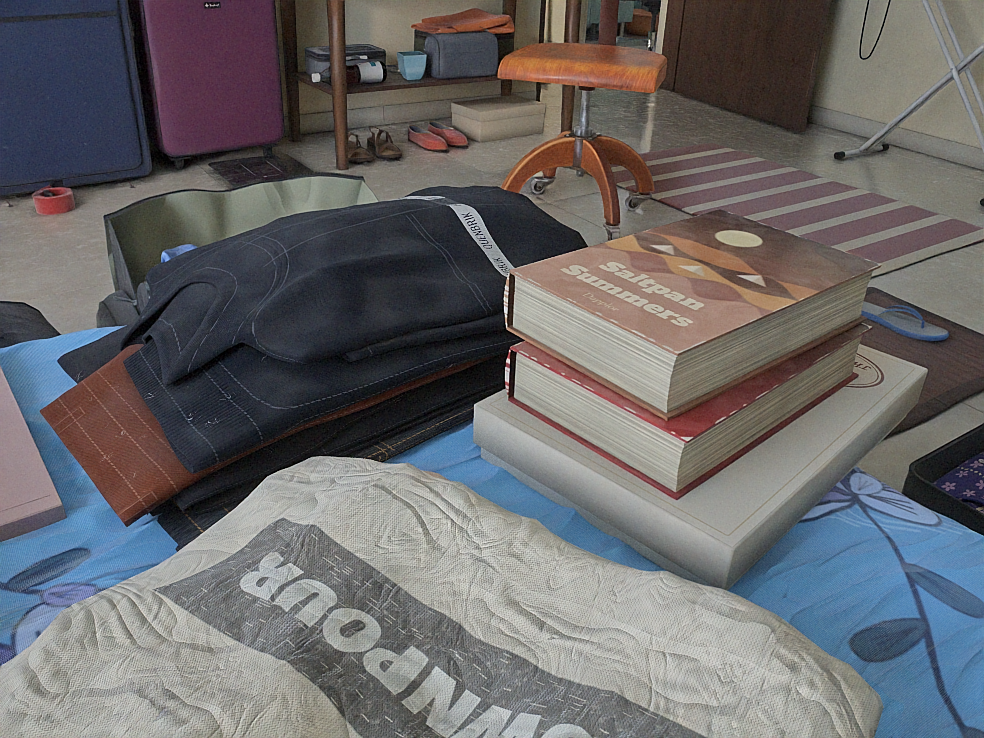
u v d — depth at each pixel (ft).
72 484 1.682
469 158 9.967
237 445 1.510
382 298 1.838
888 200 9.042
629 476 1.548
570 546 1.306
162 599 1.179
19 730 0.969
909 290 6.928
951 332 6.171
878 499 1.737
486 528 1.309
